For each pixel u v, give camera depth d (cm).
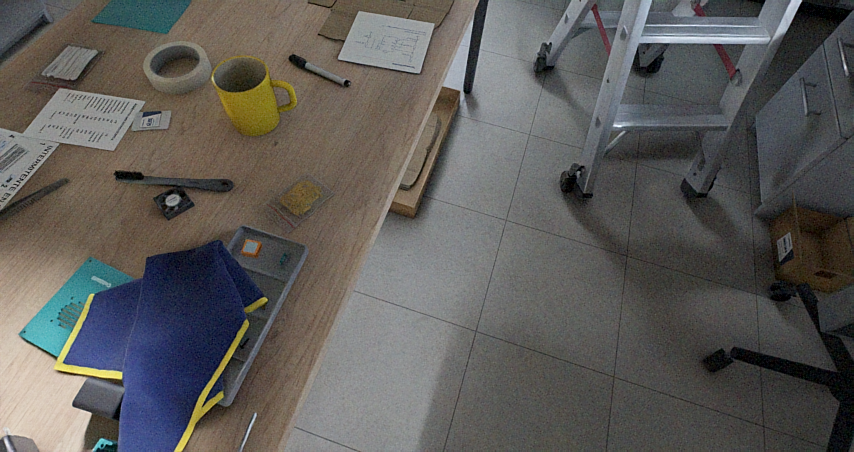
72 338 54.3
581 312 138.4
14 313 56.2
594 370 129.7
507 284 142.3
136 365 50.8
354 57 81.4
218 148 70.4
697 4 153.1
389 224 151.8
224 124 72.9
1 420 50.2
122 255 60.7
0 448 44.8
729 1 222.3
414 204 155.7
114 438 49.7
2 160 67.7
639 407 125.0
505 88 186.3
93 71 77.9
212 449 49.5
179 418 50.2
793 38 209.4
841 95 130.9
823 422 124.7
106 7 86.4
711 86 191.2
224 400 51.7
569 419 122.8
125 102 74.5
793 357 133.6
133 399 48.4
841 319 93.9
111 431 50.0
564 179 155.1
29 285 58.1
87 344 54.1
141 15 85.6
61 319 56.1
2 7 176.0
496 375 128.0
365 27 85.8
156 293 56.7
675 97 187.1
